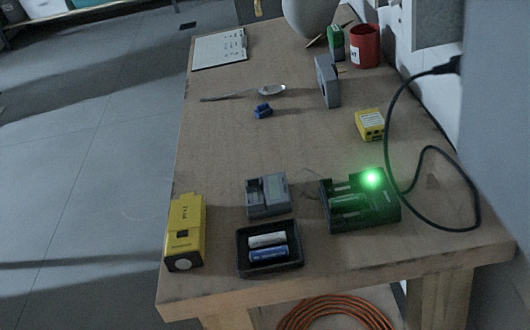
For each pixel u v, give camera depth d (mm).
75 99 3217
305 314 1269
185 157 787
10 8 4313
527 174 237
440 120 710
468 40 273
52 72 3732
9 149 2815
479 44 260
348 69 924
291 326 1254
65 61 3881
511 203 261
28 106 3280
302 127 790
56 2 4318
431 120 733
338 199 586
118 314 1646
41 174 2509
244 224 628
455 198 590
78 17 4901
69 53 4025
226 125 844
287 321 1262
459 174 623
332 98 805
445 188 607
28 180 2486
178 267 577
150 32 4047
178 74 3212
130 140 2614
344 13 1167
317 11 975
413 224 569
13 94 3518
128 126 2751
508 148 251
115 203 2171
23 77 3772
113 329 1598
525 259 524
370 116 730
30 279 1876
